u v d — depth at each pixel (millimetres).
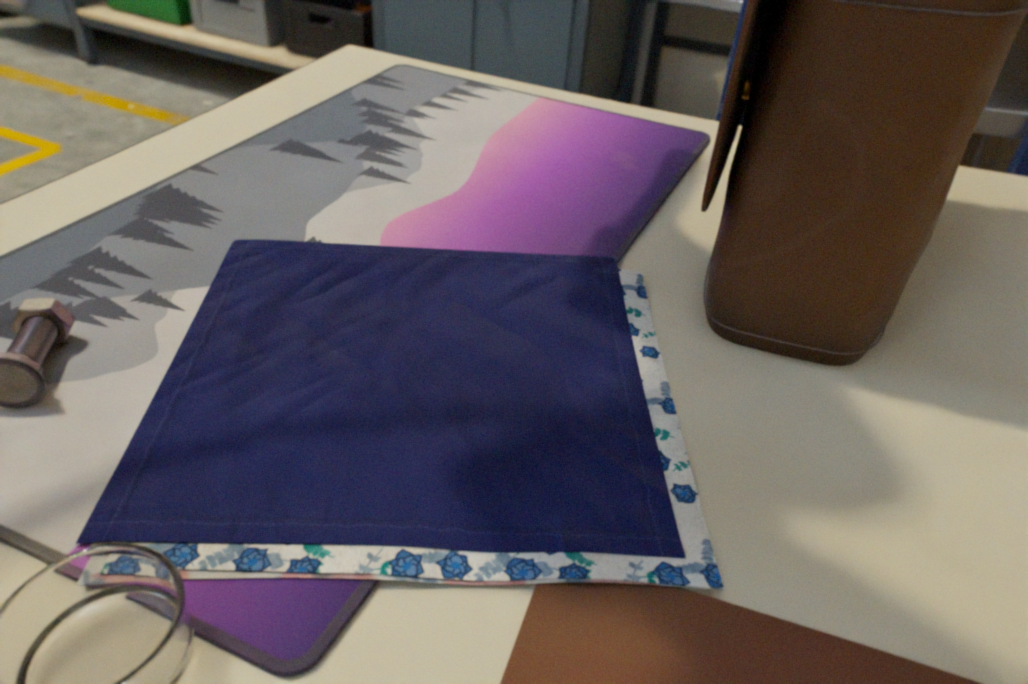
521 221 542
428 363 409
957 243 557
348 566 309
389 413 377
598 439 378
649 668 287
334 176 576
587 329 444
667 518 342
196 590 300
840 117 371
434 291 462
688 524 342
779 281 420
